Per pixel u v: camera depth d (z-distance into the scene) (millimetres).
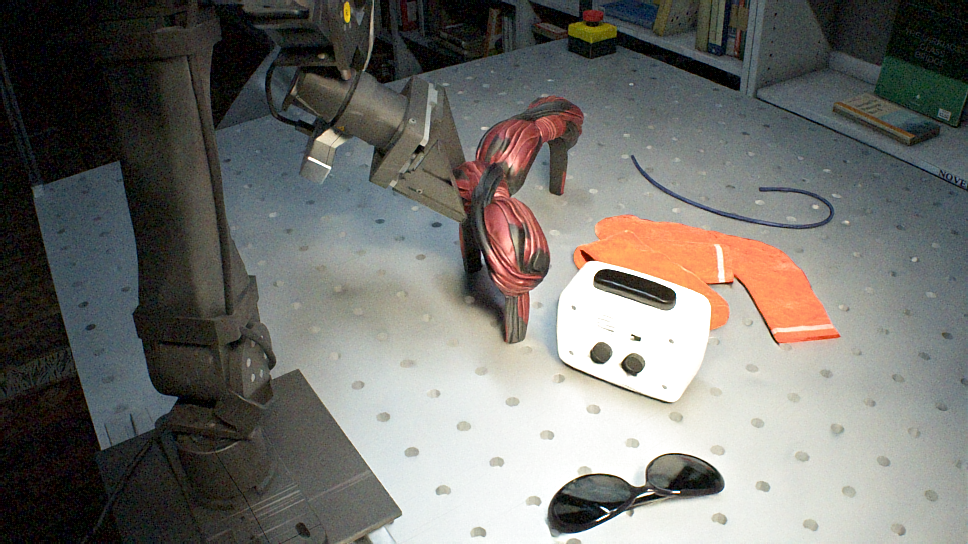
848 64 1569
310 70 669
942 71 1338
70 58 4418
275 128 1214
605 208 963
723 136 1132
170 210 434
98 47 390
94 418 676
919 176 1016
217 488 513
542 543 557
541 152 1101
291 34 624
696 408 667
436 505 591
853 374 691
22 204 2814
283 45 640
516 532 566
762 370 703
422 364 730
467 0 2615
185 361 475
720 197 978
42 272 2395
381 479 614
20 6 5916
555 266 859
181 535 513
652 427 651
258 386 504
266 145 1161
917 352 710
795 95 1472
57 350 2052
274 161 1113
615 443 637
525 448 637
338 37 627
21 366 1996
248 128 1220
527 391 695
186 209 433
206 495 520
